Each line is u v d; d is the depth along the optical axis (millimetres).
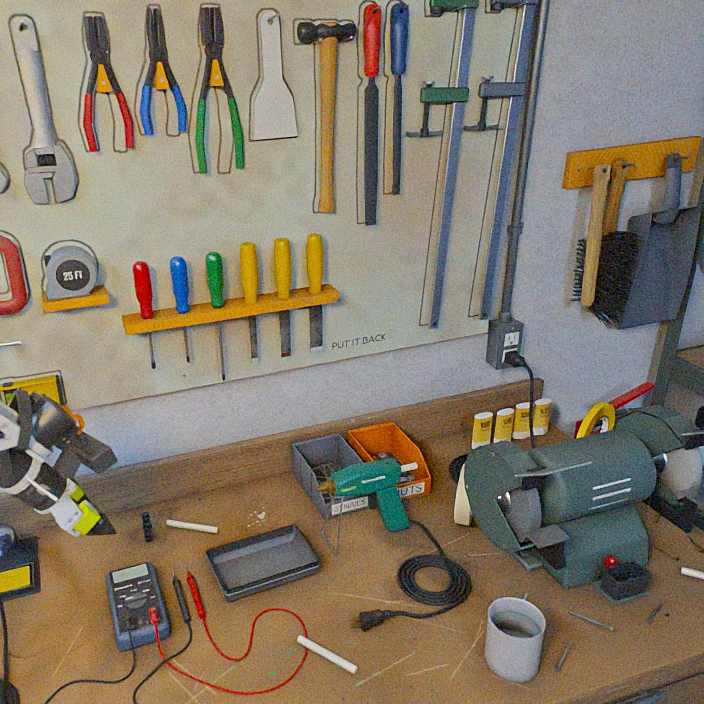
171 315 1238
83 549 1297
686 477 1187
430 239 1397
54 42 1049
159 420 1378
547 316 1604
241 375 1378
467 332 1523
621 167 1459
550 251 1532
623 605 1144
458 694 1005
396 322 1450
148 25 1069
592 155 1446
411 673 1037
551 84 1371
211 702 1004
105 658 1078
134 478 1371
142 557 1272
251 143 1202
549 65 1353
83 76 1078
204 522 1353
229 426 1438
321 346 1375
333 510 1343
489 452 1139
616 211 1501
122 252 1203
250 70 1155
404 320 1455
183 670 1053
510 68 1308
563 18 1325
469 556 1249
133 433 1370
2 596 1191
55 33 1045
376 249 1365
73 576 1236
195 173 1190
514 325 1523
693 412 1908
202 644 1094
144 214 1189
